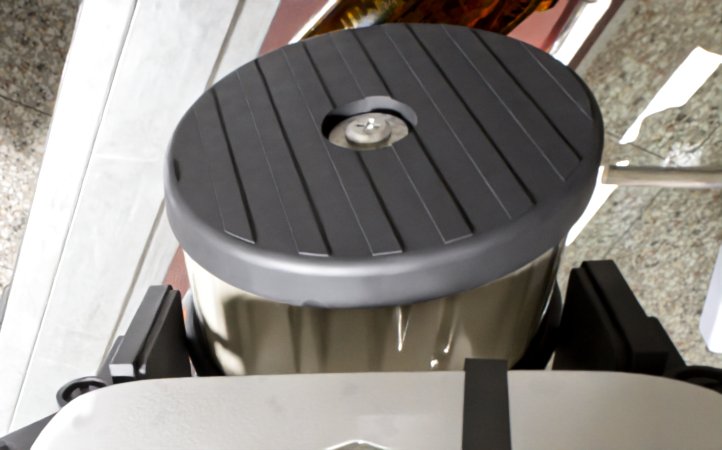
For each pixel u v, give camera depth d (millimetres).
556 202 121
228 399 108
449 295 124
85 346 387
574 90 136
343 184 134
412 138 137
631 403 93
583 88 137
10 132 1243
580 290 146
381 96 148
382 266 121
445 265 120
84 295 366
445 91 144
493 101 140
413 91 147
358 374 108
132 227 340
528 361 156
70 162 322
